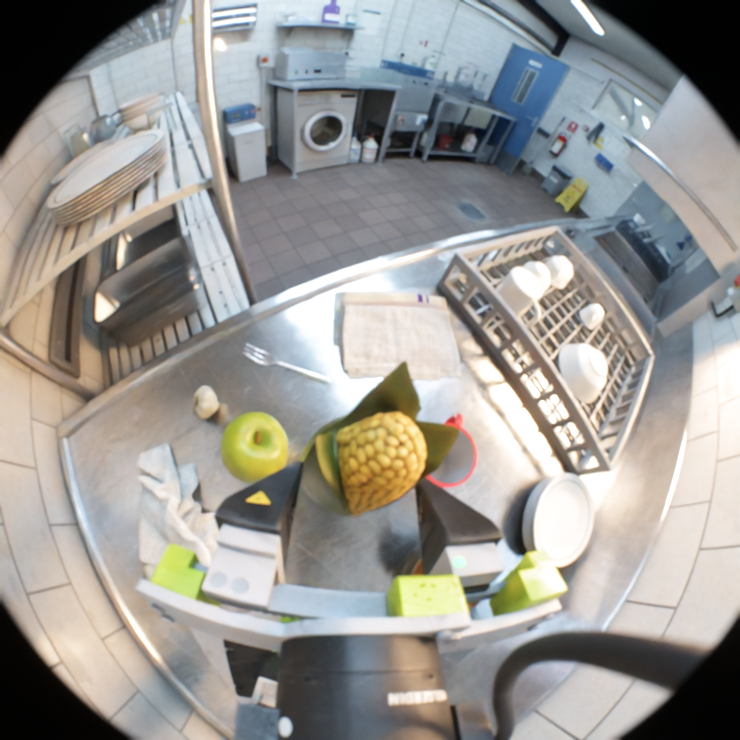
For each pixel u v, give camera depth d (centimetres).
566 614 24.2
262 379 40.6
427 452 12.0
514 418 46.0
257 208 177.0
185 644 21.5
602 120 173.7
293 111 138.4
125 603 21.1
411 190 219.6
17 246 18.0
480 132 289.1
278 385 40.7
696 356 46.5
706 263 61.1
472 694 19.1
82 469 27.5
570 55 123.1
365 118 213.6
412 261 55.8
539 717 10.1
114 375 54.2
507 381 48.7
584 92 160.2
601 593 22.8
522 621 6.4
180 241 56.0
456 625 5.6
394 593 6.8
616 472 46.1
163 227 72.5
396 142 236.3
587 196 279.9
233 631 5.5
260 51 98.3
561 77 134.0
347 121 173.9
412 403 11.9
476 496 39.5
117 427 32.2
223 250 75.6
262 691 16.2
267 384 40.4
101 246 66.4
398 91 153.9
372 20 98.4
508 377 49.1
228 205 34.6
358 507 12.6
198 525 29.9
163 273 59.7
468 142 259.1
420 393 44.4
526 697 14.0
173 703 13.0
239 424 28.9
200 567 7.6
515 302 47.8
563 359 51.3
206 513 31.5
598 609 20.5
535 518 34.8
